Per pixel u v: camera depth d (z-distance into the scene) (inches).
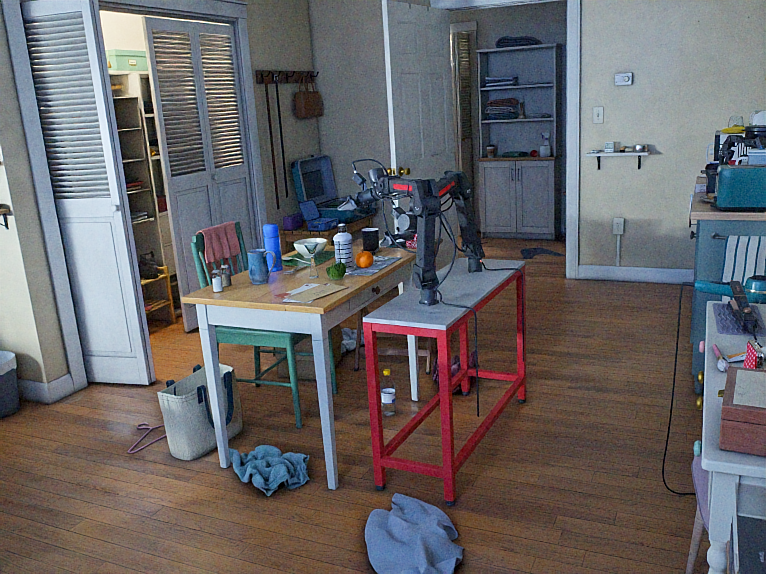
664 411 122.23
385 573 82.52
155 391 144.89
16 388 138.36
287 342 120.57
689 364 141.83
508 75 269.01
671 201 194.54
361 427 123.43
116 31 191.64
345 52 223.02
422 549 82.71
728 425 50.17
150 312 195.61
